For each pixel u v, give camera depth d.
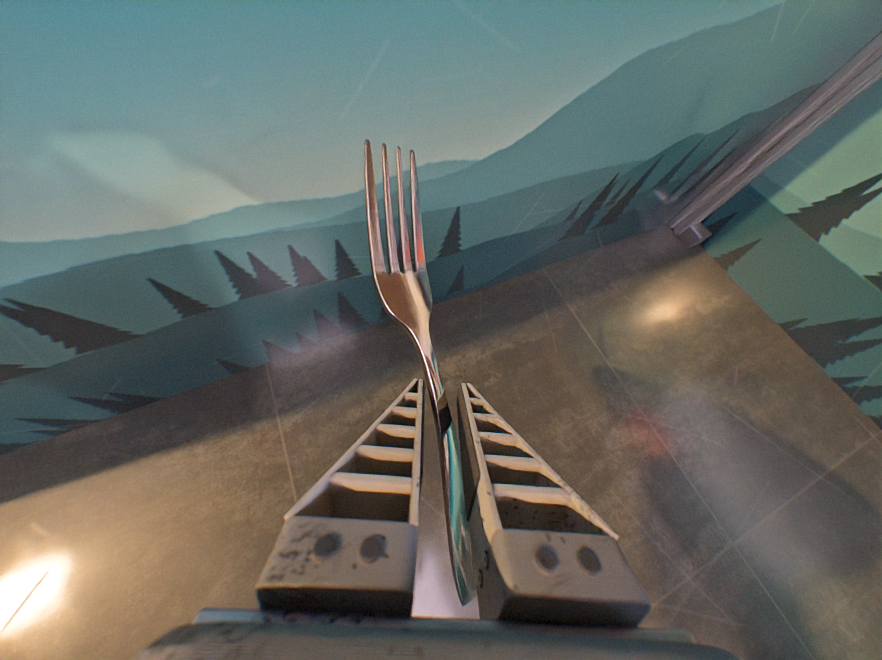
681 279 0.490
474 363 0.396
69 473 0.307
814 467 0.376
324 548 0.058
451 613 0.285
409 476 0.089
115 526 0.292
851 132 0.349
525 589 0.056
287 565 0.055
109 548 0.284
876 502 0.364
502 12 0.150
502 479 0.090
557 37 0.172
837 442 0.393
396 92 0.161
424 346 0.120
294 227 0.211
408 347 0.398
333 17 0.126
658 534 0.329
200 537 0.293
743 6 0.206
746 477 0.364
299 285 0.268
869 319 0.383
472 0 0.140
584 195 0.336
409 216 0.249
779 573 0.323
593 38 0.181
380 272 0.115
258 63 0.129
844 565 0.332
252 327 0.294
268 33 0.122
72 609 0.265
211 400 0.348
